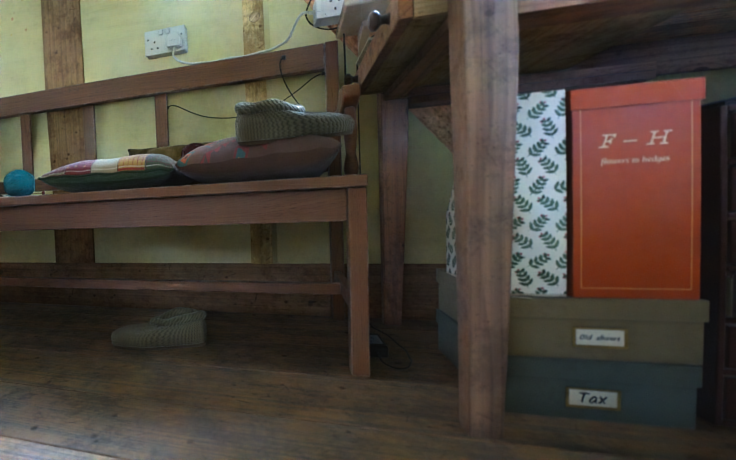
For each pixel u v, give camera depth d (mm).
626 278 628
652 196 611
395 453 598
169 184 1082
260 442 645
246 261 1436
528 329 675
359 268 859
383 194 1192
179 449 637
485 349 616
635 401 631
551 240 661
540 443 600
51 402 817
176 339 1098
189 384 873
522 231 674
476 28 599
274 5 1360
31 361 1052
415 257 1255
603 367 641
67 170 1084
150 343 1092
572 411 660
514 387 688
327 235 1340
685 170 596
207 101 1455
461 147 629
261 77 1332
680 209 600
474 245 614
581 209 644
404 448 609
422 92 1118
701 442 574
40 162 1711
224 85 1395
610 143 626
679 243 603
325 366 934
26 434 700
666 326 614
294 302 1379
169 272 1528
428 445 613
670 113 599
